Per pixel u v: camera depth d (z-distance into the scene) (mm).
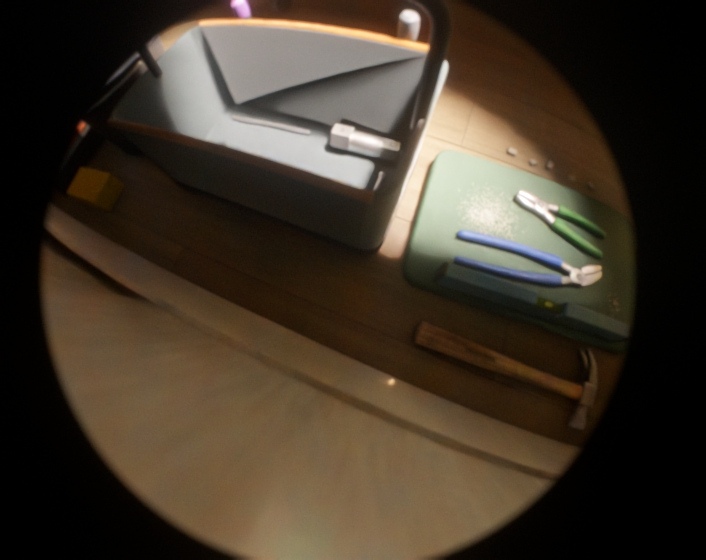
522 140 474
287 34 344
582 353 356
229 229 463
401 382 365
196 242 461
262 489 96
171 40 674
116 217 494
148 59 322
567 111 491
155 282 338
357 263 429
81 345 128
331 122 482
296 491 103
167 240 468
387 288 414
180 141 285
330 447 152
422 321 397
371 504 112
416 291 410
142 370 141
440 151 477
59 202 529
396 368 381
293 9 652
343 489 116
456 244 396
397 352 387
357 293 415
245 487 93
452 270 341
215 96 488
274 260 441
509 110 496
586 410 318
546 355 368
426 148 480
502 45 561
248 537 70
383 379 343
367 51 329
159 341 192
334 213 316
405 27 286
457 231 402
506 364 349
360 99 409
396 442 196
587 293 360
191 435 109
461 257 377
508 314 369
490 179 423
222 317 320
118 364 133
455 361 378
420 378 375
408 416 245
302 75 407
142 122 375
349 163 468
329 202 293
